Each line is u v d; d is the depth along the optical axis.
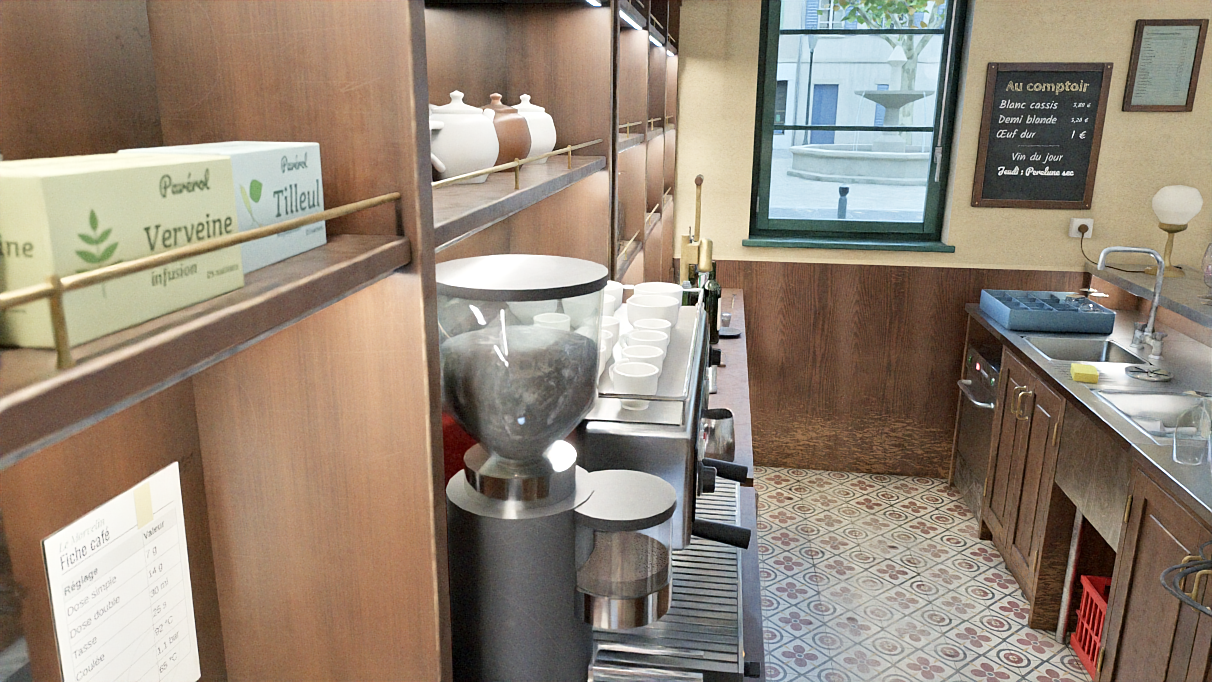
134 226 0.408
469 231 0.857
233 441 0.771
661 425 1.123
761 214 4.119
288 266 0.564
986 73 3.743
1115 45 3.646
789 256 4.063
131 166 0.405
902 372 4.128
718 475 1.613
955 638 2.963
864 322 4.093
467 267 0.907
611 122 1.781
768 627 3.012
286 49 0.673
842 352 4.145
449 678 0.832
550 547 0.896
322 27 0.665
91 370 0.352
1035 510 3.036
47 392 0.328
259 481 0.778
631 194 2.596
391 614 0.794
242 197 0.529
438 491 0.772
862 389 4.177
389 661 0.808
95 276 0.361
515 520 0.879
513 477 0.892
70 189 0.369
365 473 0.760
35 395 0.323
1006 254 3.923
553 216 1.829
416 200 0.691
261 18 0.670
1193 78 3.613
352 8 0.658
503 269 0.898
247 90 0.686
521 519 0.879
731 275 4.125
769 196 4.093
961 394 4.015
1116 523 2.425
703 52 3.884
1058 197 3.816
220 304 0.458
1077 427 2.714
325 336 0.732
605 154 1.780
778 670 2.784
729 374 2.791
